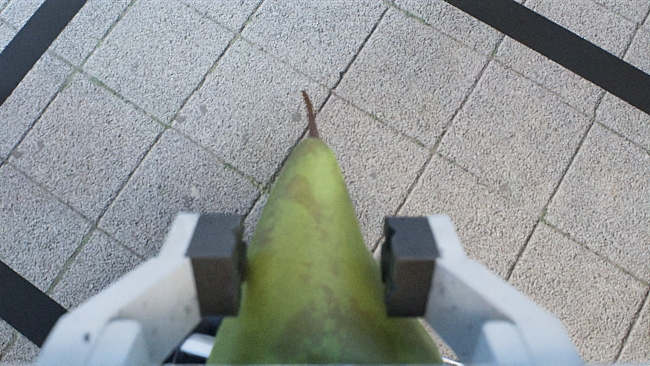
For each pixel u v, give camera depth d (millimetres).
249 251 114
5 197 323
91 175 326
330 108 334
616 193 319
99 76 342
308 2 353
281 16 350
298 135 330
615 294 304
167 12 352
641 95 333
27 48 347
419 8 350
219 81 340
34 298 308
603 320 301
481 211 317
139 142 331
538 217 316
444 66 340
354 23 348
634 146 326
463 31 346
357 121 332
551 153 325
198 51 345
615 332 299
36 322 305
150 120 334
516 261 310
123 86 340
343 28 348
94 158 329
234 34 348
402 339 97
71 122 335
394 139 329
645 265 308
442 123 331
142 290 79
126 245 315
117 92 339
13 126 335
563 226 314
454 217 317
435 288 92
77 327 72
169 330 89
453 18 348
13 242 317
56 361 66
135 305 78
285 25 349
